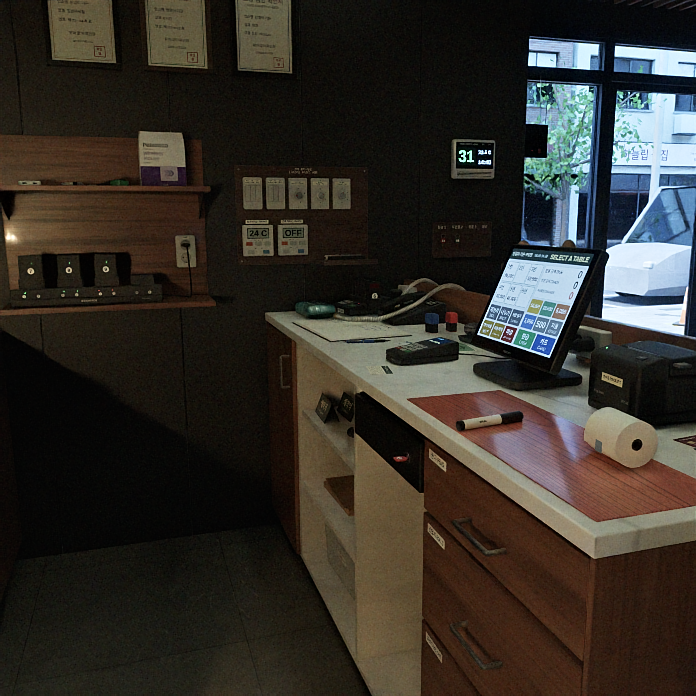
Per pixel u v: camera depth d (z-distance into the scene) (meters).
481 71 2.803
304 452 2.349
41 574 2.488
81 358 2.531
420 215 2.836
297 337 2.165
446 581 1.190
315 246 2.715
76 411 2.560
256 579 2.442
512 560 0.966
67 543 2.639
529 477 0.946
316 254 2.722
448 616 1.191
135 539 2.717
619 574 0.800
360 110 2.680
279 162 2.621
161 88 2.447
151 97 2.442
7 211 2.334
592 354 1.274
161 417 2.661
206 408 2.709
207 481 2.764
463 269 2.941
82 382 2.548
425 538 1.268
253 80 2.538
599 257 1.342
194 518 2.776
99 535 2.671
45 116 2.352
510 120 2.881
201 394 2.692
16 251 2.389
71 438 2.572
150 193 2.452
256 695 1.845
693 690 0.873
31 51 2.304
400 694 1.696
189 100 2.483
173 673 1.937
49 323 2.476
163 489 2.715
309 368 2.299
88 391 2.560
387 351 1.740
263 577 2.455
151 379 2.623
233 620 2.192
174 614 2.228
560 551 0.851
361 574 1.781
